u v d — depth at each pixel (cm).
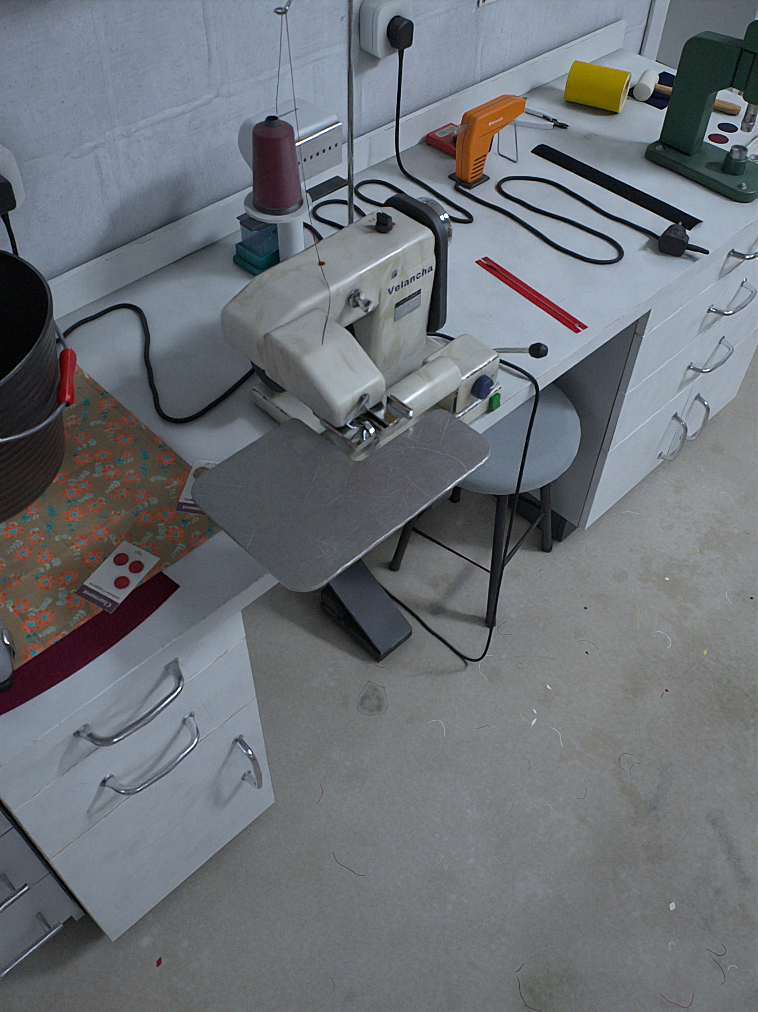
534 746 179.2
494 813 170.2
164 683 111.1
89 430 121.2
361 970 152.0
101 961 151.9
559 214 158.0
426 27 159.1
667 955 154.3
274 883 161.0
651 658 192.8
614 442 183.0
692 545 212.9
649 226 156.3
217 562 107.7
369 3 144.8
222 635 114.6
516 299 141.9
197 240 147.4
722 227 156.7
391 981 151.0
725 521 217.9
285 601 200.3
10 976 149.9
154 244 141.6
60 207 128.0
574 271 147.1
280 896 159.6
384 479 99.1
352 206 119.8
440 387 111.1
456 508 218.8
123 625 101.6
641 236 154.2
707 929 157.2
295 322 103.8
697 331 181.0
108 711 105.7
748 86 152.9
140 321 136.5
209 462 117.8
